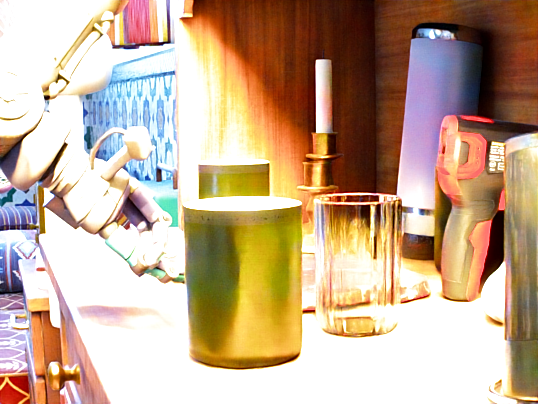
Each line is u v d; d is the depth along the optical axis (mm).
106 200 647
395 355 642
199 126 1257
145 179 3272
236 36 1259
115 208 651
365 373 601
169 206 1854
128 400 551
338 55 1303
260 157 1286
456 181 785
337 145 1316
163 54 2867
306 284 804
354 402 543
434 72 990
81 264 1018
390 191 1293
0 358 2258
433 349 654
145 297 845
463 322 730
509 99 983
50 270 1040
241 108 1271
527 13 937
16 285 3007
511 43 972
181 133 1251
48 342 1746
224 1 1250
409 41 1210
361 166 1329
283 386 577
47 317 1741
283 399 551
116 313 782
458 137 780
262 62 1273
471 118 788
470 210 791
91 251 1106
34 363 1764
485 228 794
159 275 667
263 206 630
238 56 1263
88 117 4905
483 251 798
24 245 3023
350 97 1315
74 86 1460
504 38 985
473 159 783
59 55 661
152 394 563
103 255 1077
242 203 650
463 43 985
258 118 1279
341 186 1324
